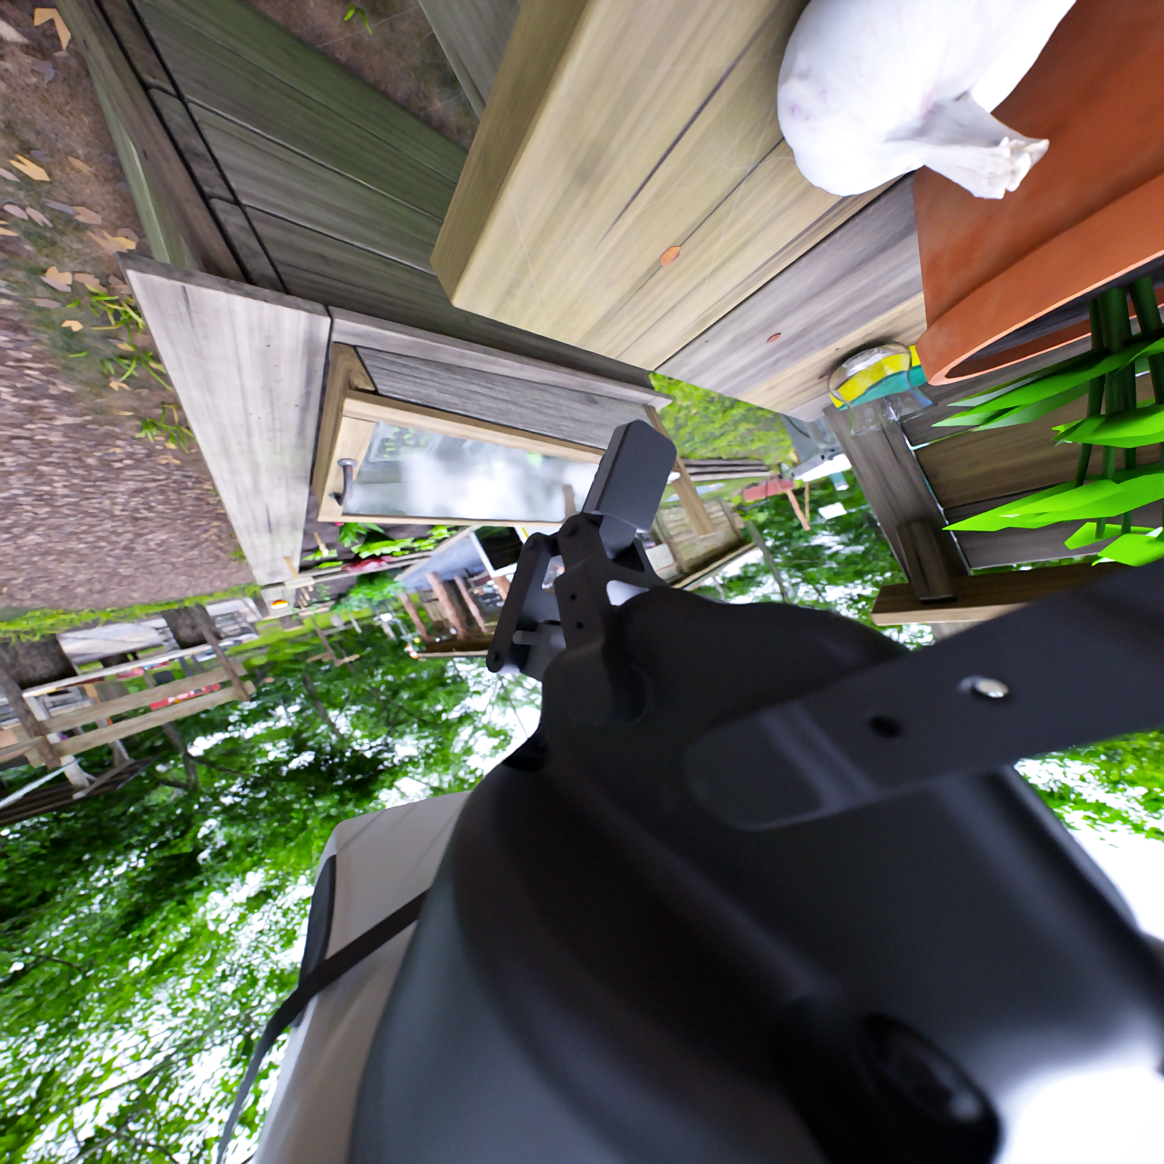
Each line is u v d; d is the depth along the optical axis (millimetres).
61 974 11292
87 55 339
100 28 312
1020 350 165
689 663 57
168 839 13439
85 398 887
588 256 131
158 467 1246
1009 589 359
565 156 97
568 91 84
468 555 6381
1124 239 92
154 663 3442
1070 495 131
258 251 338
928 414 425
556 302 149
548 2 77
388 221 453
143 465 1211
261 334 342
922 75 73
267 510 752
